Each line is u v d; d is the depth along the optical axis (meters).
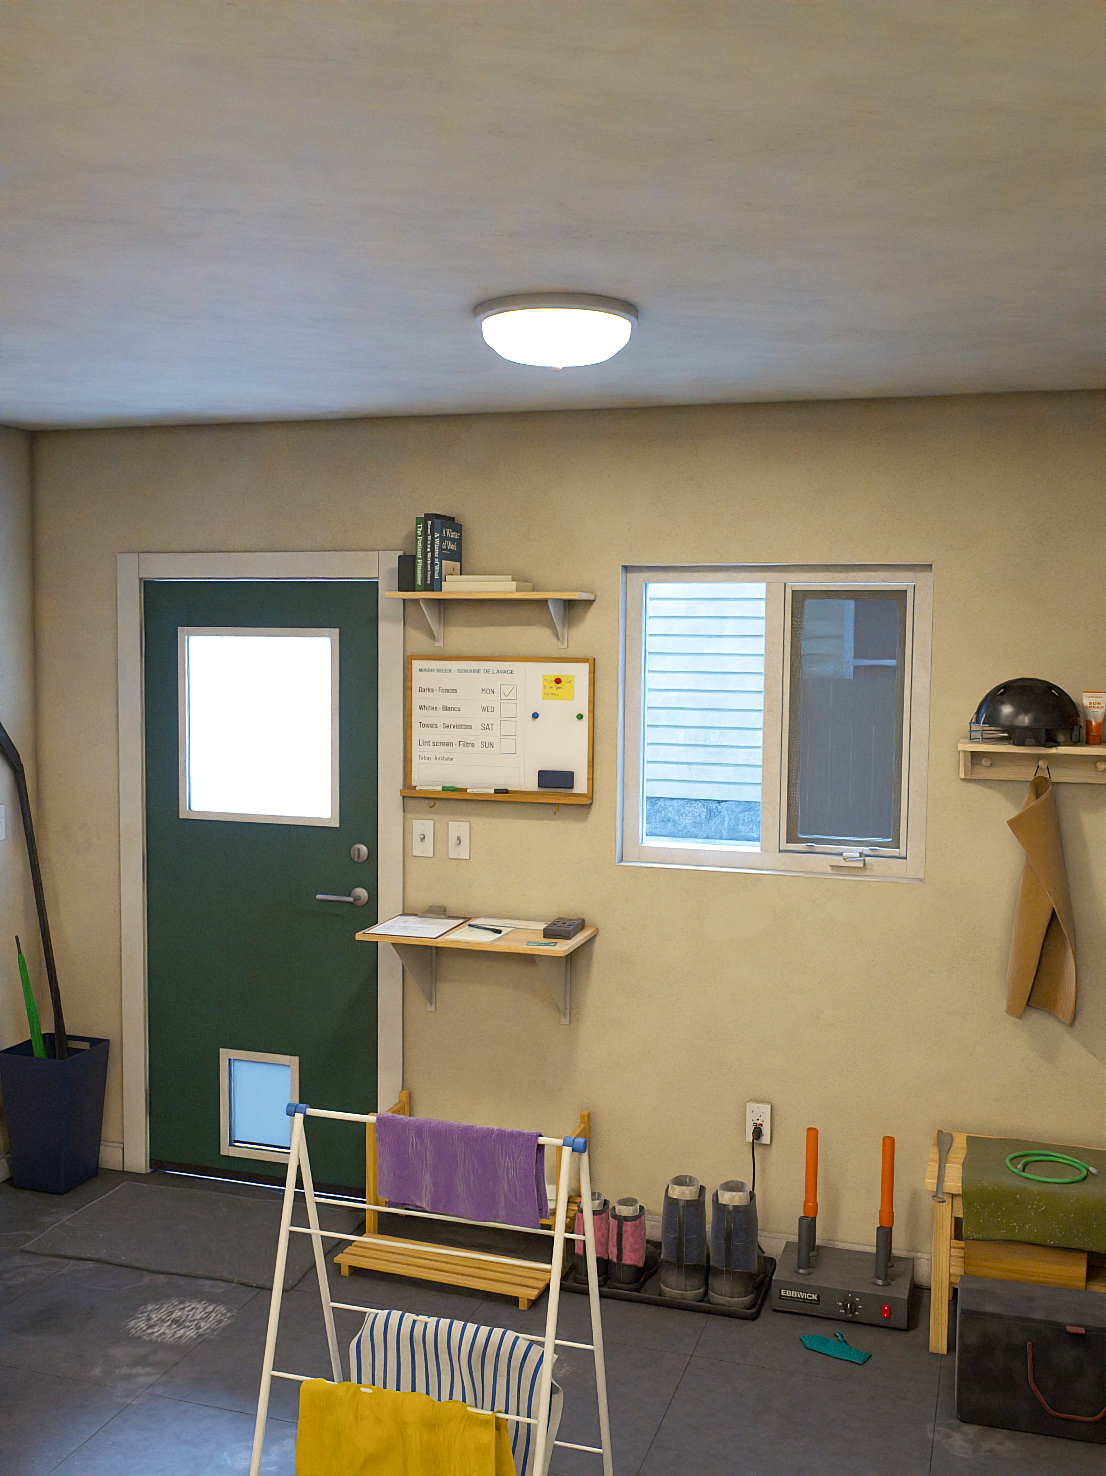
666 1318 3.885
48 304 2.940
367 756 4.535
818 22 1.552
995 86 1.726
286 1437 3.292
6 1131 4.828
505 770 4.380
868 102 1.782
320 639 4.574
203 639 4.703
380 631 4.476
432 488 4.406
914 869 4.109
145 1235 4.370
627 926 4.309
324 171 2.072
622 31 1.580
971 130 1.877
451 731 4.425
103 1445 3.252
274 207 2.250
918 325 3.051
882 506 4.001
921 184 2.102
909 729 4.089
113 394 4.058
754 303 2.865
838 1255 4.070
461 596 4.206
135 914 4.818
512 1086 4.458
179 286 2.774
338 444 4.492
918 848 4.102
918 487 3.968
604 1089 4.366
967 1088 4.036
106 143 1.962
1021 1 1.495
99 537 4.779
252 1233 4.394
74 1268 4.150
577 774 4.310
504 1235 4.409
